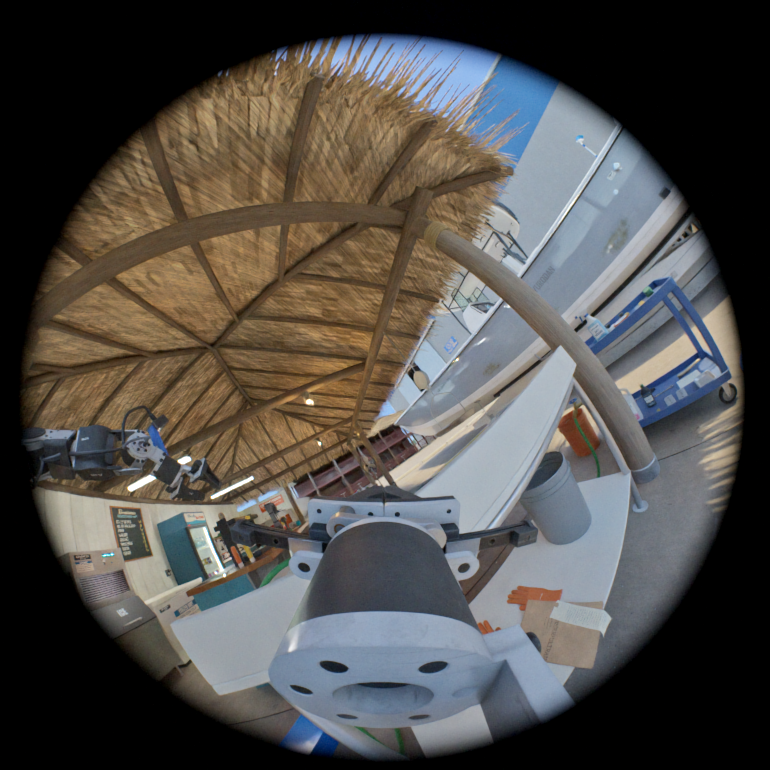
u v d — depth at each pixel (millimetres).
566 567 421
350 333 2919
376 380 4107
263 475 5780
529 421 401
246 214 703
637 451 539
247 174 601
